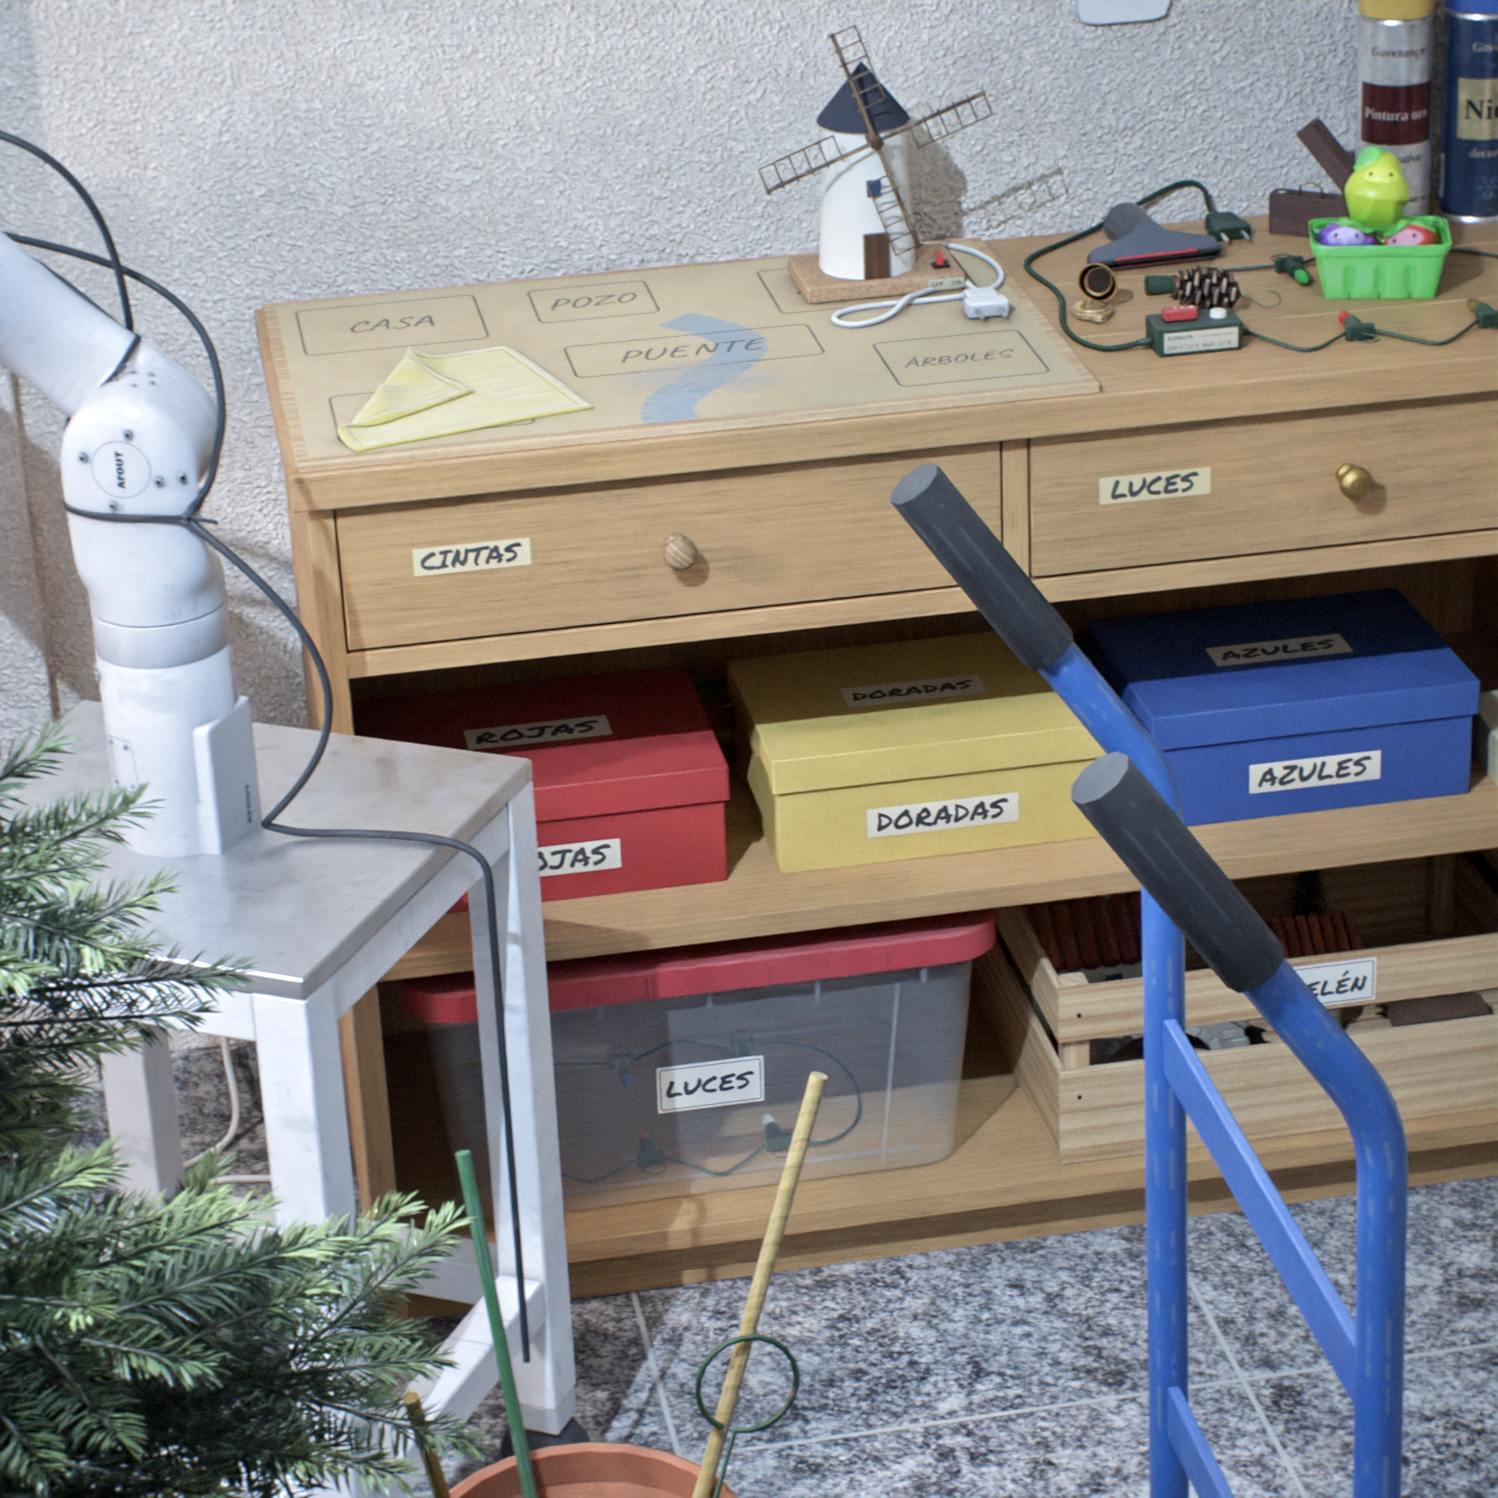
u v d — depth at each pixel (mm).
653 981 3139
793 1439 3073
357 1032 3098
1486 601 3538
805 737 3176
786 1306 3249
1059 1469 3021
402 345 3126
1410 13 3249
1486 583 3532
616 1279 3272
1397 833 3207
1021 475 3007
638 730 3203
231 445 3320
